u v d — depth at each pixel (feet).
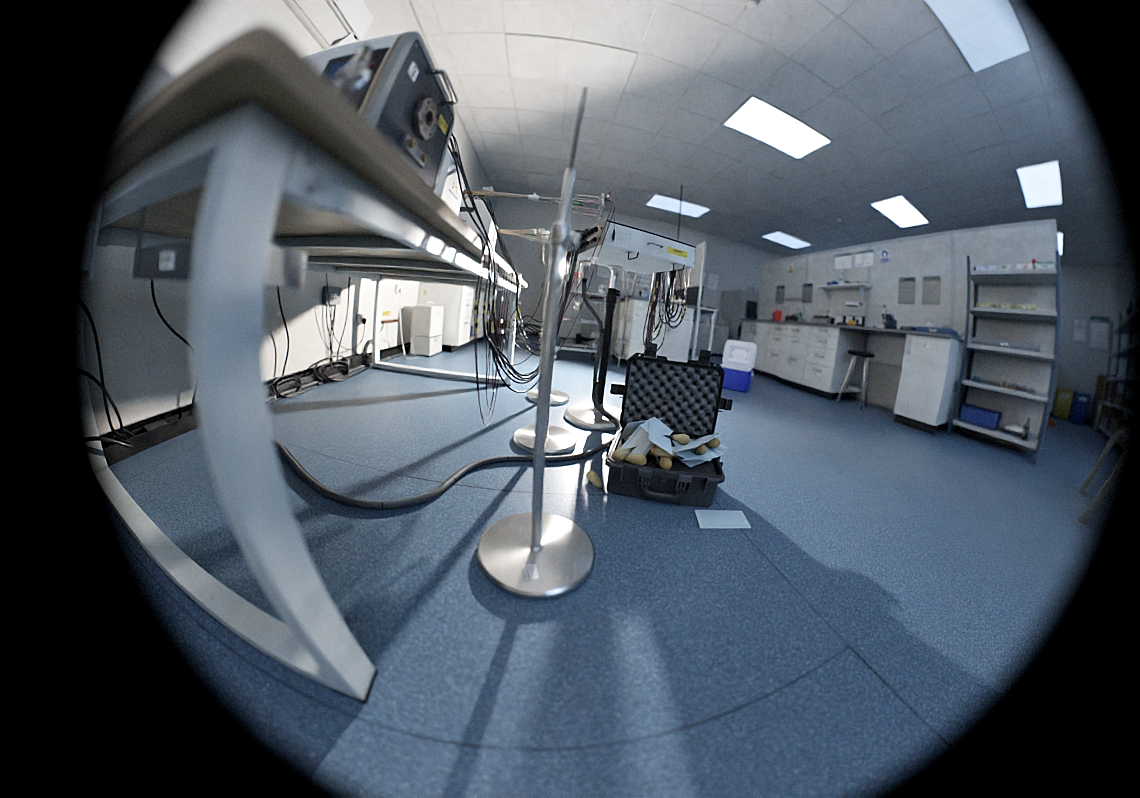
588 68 6.877
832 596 1.379
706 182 13.880
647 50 5.938
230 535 0.749
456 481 2.743
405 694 0.571
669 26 4.935
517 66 6.728
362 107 0.967
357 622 0.852
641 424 3.584
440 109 1.701
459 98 8.138
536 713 0.694
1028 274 2.484
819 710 0.529
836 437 5.088
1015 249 3.093
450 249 2.113
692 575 1.853
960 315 5.217
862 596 1.272
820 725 0.433
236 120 0.237
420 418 4.099
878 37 2.916
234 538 0.759
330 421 3.091
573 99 8.566
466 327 10.881
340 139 0.563
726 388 9.498
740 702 0.736
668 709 0.757
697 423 3.816
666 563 1.999
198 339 0.278
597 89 7.945
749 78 6.186
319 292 4.374
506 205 19.287
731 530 2.434
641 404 3.956
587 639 1.236
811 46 4.211
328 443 2.578
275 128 0.360
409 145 1.413
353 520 1.662
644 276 21.653
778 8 3.489
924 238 6.444
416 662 0.787
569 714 0.716
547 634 1.235
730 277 23.124
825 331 9.222
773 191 13.046
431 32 4.743
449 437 3.720
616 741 0.574
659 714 0.730
